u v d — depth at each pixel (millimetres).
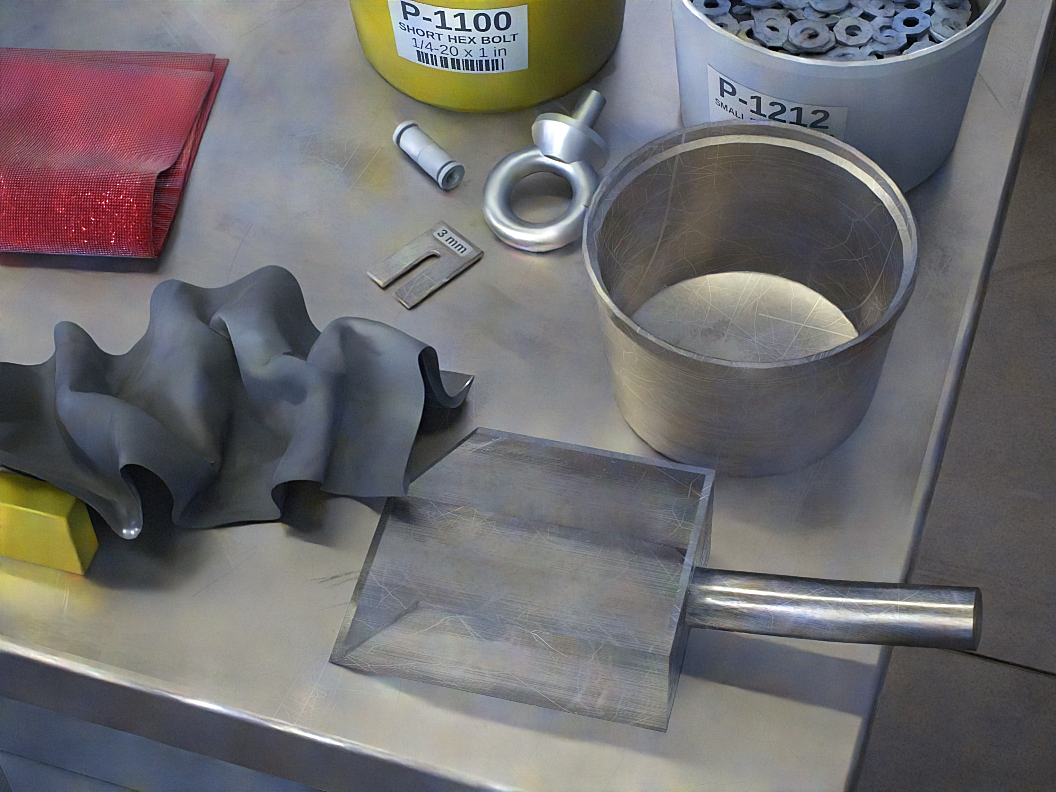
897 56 888
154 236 963
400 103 1025
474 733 811
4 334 943
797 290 938
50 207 957
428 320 939
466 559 857
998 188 977
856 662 824
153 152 998
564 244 955
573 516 858
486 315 940
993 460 1995
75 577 861
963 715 1828
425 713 817
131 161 988
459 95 1008
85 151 997
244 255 967
